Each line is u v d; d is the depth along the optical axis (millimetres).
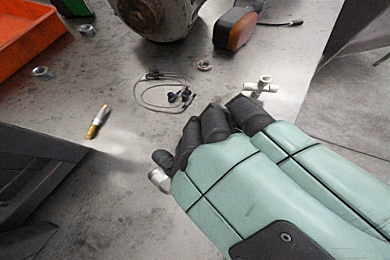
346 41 1052
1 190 185
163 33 336
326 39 360
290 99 298
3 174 184
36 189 211
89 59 357
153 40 362
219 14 411
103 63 351
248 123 68
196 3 290
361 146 1198
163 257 205
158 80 326
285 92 305
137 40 379
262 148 62
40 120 295
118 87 321
